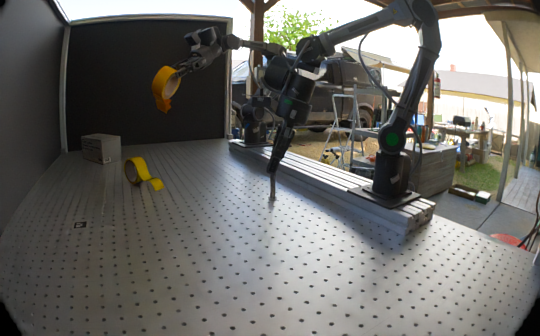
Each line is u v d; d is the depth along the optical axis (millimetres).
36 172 676
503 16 2075
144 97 1297
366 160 2750
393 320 268
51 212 493
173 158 1064
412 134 2677
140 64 1250
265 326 277
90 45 1089
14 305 163
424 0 436
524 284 222
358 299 318
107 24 1108
